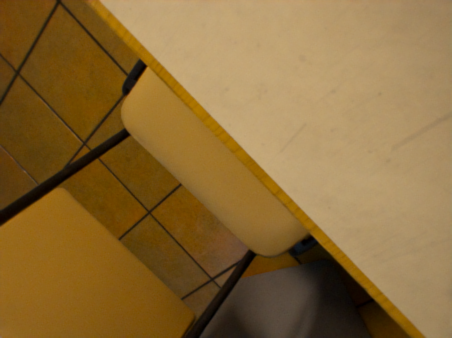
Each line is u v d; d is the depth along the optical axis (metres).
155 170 1.422
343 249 0.409
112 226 1.606
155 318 0.702
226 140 0.407
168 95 0.762
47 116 1.499
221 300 0.780
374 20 0.319
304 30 0.340
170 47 0.389
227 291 0.796
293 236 0.790
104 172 1.509
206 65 0.383
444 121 0.330
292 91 0.364
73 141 1.503
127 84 0.829
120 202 1.540
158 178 1.431
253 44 0.360
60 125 1.494
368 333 1.350
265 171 0.405
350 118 0.355
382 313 1.325
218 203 0.820
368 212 0.384
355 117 0.354
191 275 1.559
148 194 1.476
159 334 0.692
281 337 1.065
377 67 0.332
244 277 1.448
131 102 0.800
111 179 1.510
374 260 0.401
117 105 1.372
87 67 1.352
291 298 1.198
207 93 0.394
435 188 0.353
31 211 0.686
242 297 1.334
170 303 0.728
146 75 0.765
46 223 0.689
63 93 1.431
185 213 1.450
